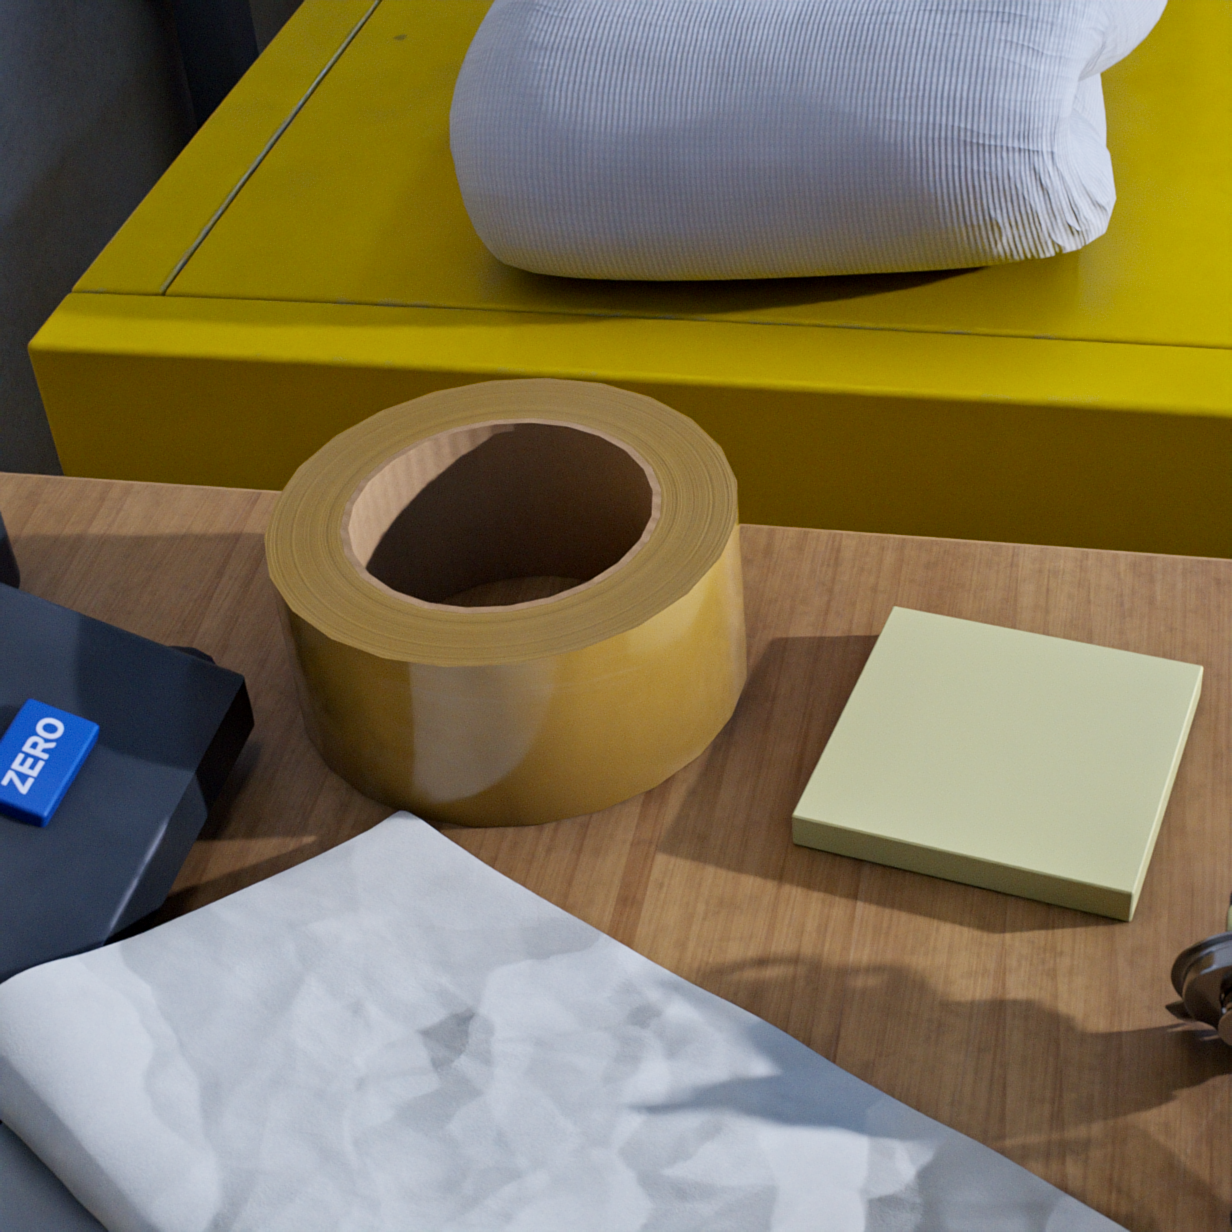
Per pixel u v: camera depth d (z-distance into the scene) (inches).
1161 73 30.67
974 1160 15.80
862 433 25.29
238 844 19.32
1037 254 25.51
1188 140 29.01
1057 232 25.02
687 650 18.89
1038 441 24.79
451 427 20.87
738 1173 15.53
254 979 16.96
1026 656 19.86
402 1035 16.83
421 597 21.59
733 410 25.50
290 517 19.93
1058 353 25.14
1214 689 19.82
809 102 24.33
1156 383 24.49
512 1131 15.90
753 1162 15.66
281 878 18.12
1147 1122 16.12
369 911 18.00
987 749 18.93
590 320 26.58
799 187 24.65
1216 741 19.28
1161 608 20.78
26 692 18.94
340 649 18.50
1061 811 18.26
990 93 23.76
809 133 24.37
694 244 25.52
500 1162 15.62
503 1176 15.49
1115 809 18.22
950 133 23.90
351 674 18.63
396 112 31.69
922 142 23.99
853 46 24.30
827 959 17.68
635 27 25.16
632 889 18.48
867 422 25.17
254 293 27.85
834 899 18.19
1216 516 24.87
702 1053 16.71
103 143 53.99
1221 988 15.84
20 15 49.38
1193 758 19.13
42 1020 15.64
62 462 28.51
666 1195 15.30
